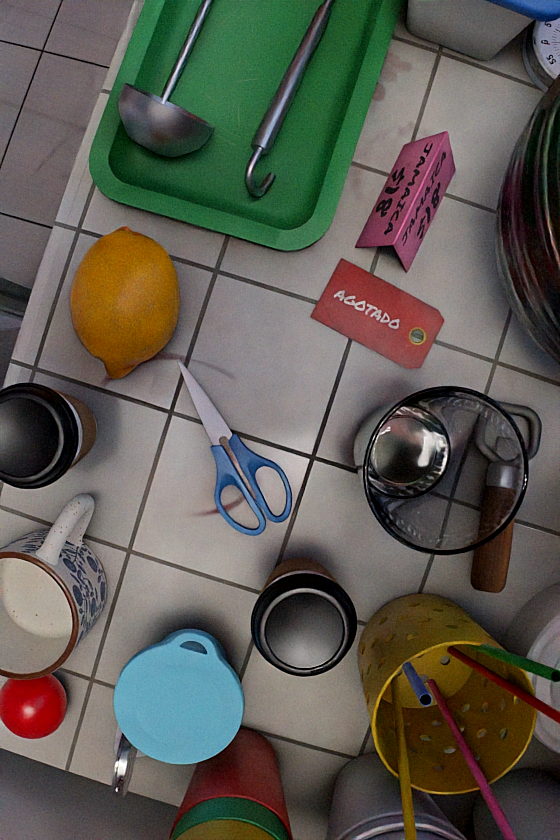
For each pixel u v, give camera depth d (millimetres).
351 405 525
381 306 520
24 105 1319
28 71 1316
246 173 482
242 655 531
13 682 492
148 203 496
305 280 521
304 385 524
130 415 524
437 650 529
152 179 513
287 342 523
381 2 493
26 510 526
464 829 539
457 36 485
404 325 521
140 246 462
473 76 516
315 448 526
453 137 518
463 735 475
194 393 518
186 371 518
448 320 523
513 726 436
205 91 512
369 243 498
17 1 1310
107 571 528
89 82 1318
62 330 521
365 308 520
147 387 523
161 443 525
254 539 528
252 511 527
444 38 496
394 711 472
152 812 562
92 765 534
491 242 521
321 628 424
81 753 534
